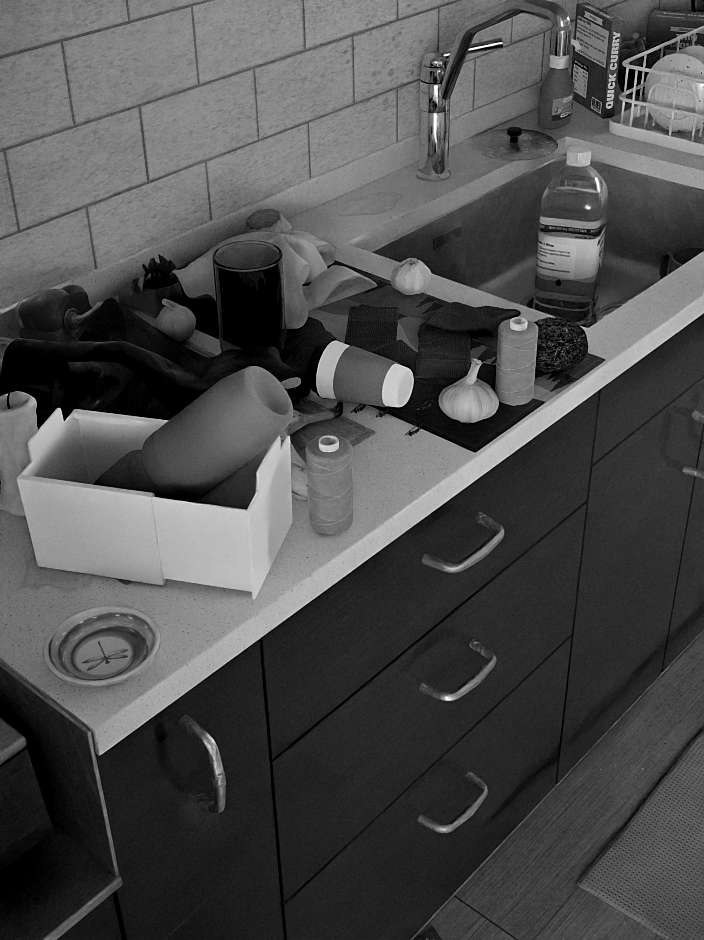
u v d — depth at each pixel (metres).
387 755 1.407
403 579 1.285
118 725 0.981
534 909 1.823
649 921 1.795
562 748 1.841
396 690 1.365
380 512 1.191
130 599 1.091
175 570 1.091
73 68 1.421
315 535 1.163
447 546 1.332
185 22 1.520
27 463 1.171
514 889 1.852
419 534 1.276
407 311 1.540
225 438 1.042
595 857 1.897
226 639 1.050
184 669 1.020
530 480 1.427
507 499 1.400
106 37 1.440
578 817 1.962
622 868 1.872
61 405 1.307
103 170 1.508
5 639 1.050
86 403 1.310
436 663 1.416
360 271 1.638
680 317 1.533
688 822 1.945
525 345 1.292
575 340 1.388
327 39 1.721
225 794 1.093
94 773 0.989
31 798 1.027
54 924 1.024
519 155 1.974
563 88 2.055
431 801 1.548
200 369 1.421
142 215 1.582
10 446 1.157
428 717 1.452
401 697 1.381
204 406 1.049
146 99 1.518
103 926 1.103
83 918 1.075
